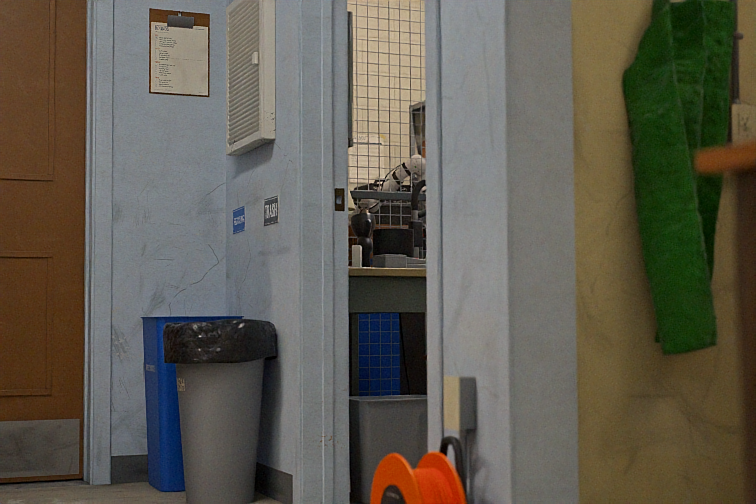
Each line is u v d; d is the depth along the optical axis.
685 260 2.583
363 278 4.046
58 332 4.346
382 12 6.991
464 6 2.675
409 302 4.107
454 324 2.694
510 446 2.426
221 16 4.552
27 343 4.302
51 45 4.389
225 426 3.752
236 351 3.733
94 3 4.365
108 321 4.310
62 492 4.082
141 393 4.355
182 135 4.467
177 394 4.085
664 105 2.637
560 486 2.463
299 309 3.667
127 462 4.317
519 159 2.469
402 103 7.008
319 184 3.708
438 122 2.773
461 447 2.513
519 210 2.462
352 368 4.870
